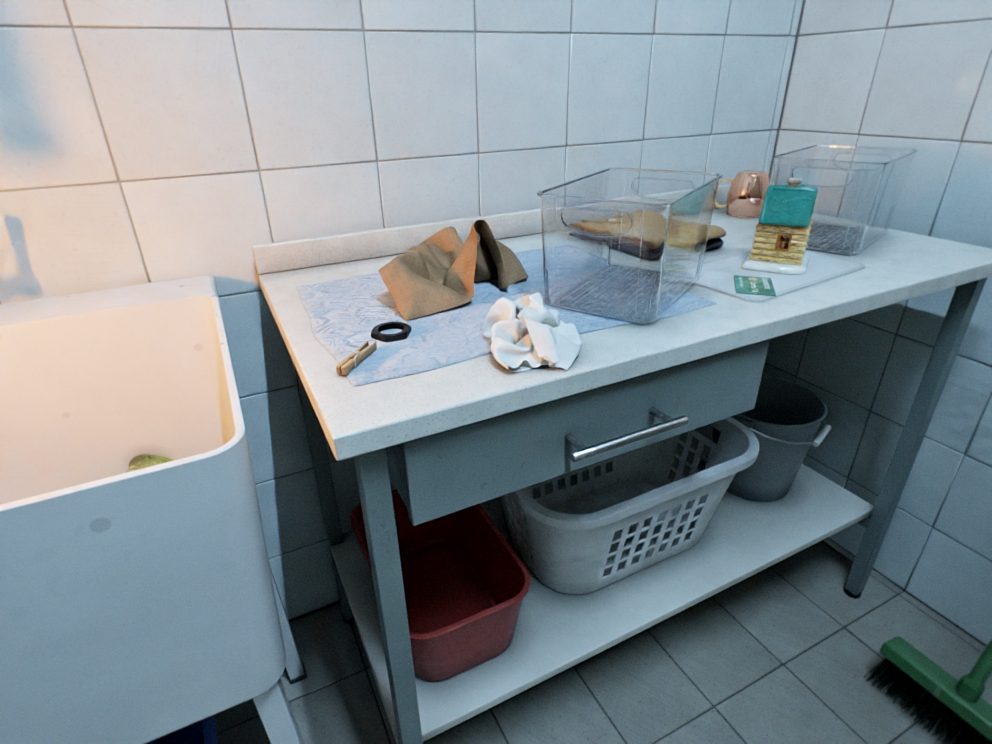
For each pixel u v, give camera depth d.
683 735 1.093
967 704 1.020
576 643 0.999
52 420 0.824
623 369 0.652
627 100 1.194
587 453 0.636
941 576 1.300
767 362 1.601
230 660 0.595
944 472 1.245
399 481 0.657
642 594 1.090
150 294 0.863
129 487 0.460
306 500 1.237
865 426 1.386
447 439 0.593
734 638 1.279
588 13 1.081
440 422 0.565
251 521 0.542
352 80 0.947
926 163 1.148
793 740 1.080
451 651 0.899
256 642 0.602
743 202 1.261
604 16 1.098
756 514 1.281
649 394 0.708
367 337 0.719
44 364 0.796
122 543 0.480
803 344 1.487
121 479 0.455
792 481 1.313
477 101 1.056
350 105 0.961
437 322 0.760
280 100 0.912
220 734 1.115
